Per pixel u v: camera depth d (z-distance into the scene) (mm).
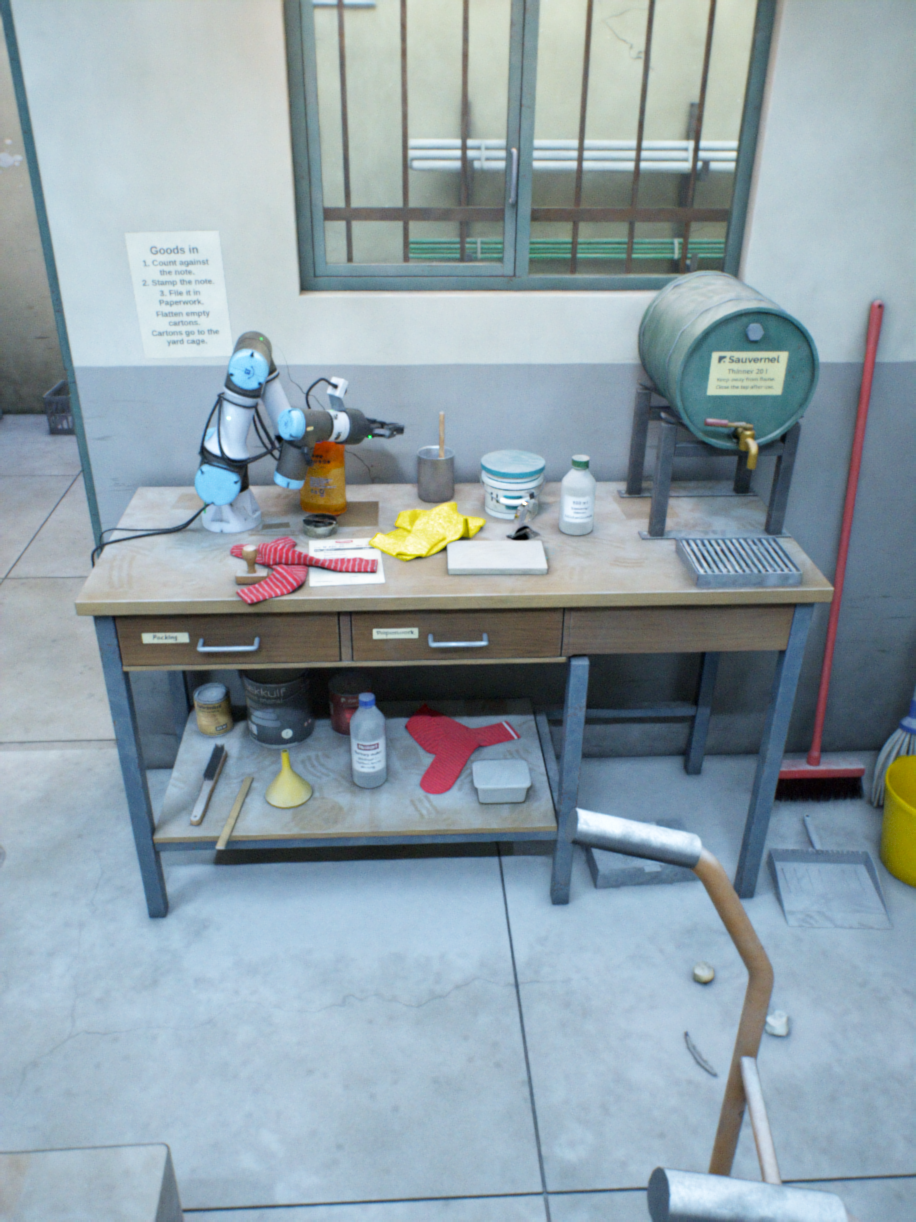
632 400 2435
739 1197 625
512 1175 1863
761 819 2350
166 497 2397
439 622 2048
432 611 2035
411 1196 1828
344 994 2213
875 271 2318
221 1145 1908
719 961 2303
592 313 2330
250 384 1969
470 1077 2039
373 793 2419
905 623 2786
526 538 2215
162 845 2297
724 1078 2042
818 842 2571
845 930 2388
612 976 2263
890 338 2396
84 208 2163
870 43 2092
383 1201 1825
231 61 2046
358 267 2303
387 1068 2055
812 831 2603
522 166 2216
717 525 2287
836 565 2565
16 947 2319
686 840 932
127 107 2076
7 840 2628
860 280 2326
